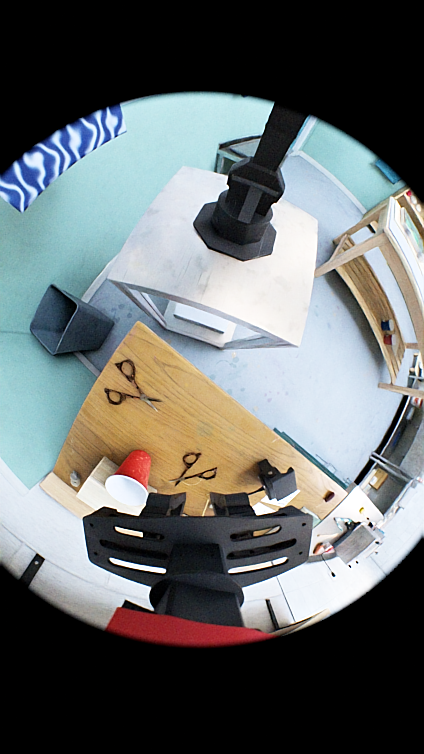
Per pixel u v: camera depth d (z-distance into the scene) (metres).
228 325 1.044
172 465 0.329
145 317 1.144
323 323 1.244
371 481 1.402
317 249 1.152
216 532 0.062
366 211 1.004
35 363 0.603
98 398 0.301
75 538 0.204
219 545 0.056
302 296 0.328
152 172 0.504
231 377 1.238
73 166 0.211
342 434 1.426
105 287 1.087
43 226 0.344
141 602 0.128
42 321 0.673
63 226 0.435
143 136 0.247
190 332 1.033
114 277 0.295
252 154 0.534
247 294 0.320
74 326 0.679
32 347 0.652
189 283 0.310
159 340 0.298
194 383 0.311
